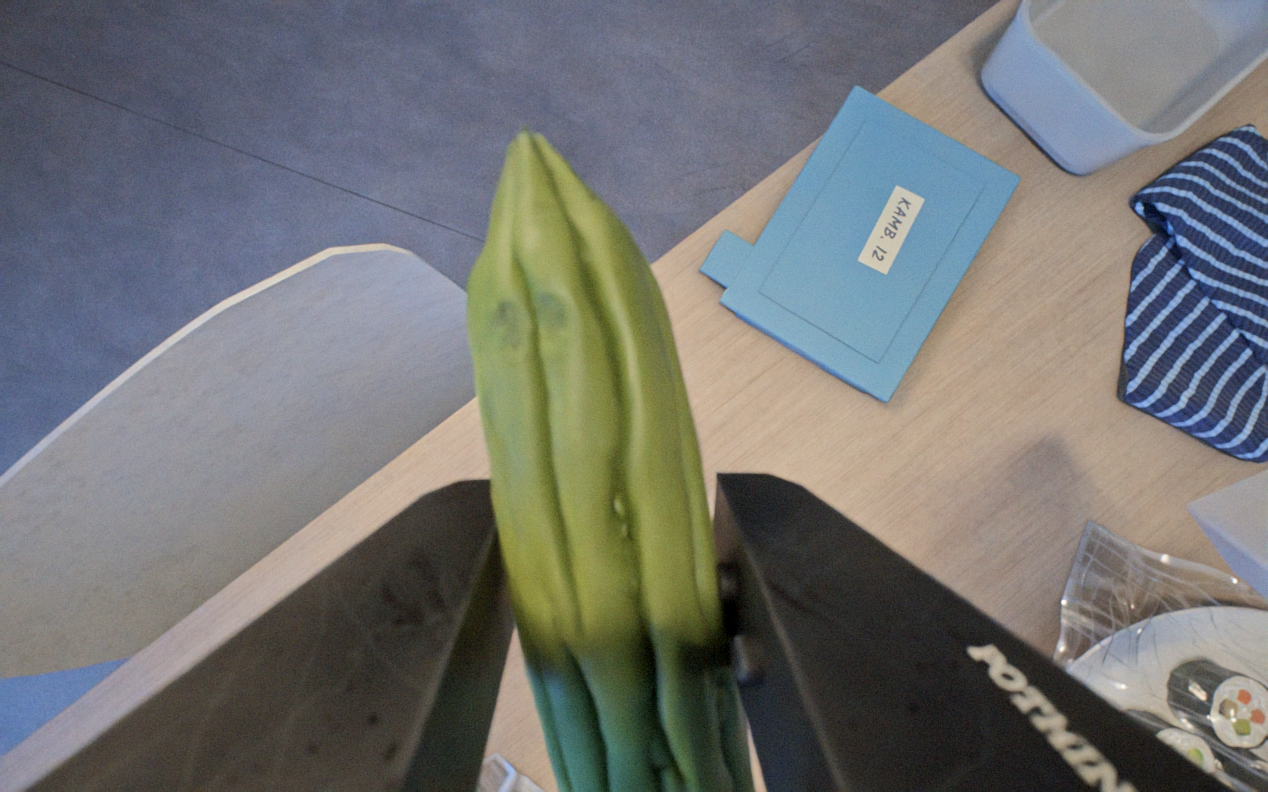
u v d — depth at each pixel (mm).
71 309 1176
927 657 57
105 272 1183
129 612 437
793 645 58
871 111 370
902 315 355
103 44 1238
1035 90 381
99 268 1184
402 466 365
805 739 52
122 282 1180
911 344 354
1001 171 364
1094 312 365
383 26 1227
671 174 1177
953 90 382
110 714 353
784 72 1195
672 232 1164
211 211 1192
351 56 1221
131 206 1197
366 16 1230
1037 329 364
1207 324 354
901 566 72
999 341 364
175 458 380
